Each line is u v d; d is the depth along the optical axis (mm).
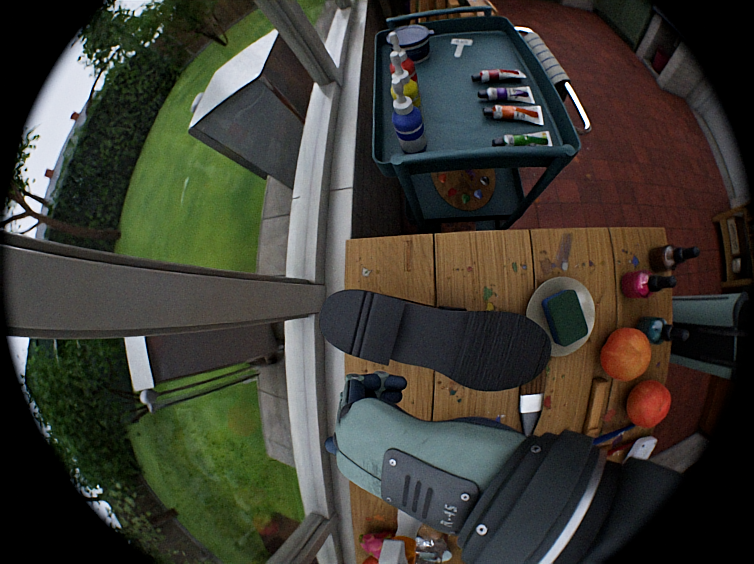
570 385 248
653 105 690
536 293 276
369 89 732
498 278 313
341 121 516
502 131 338
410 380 331
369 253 384
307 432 381
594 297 257
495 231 324
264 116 722
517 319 230
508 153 262
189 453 1628
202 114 617
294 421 437
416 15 364
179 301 166
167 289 154
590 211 886
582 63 927
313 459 368
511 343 228
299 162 536
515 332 229
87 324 78
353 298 240
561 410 244
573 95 260
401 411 87
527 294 295
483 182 629
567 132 273
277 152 969
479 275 323
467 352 231
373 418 83
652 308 210
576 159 934
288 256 499
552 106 294
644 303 218
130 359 614
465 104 367
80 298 75
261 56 557
